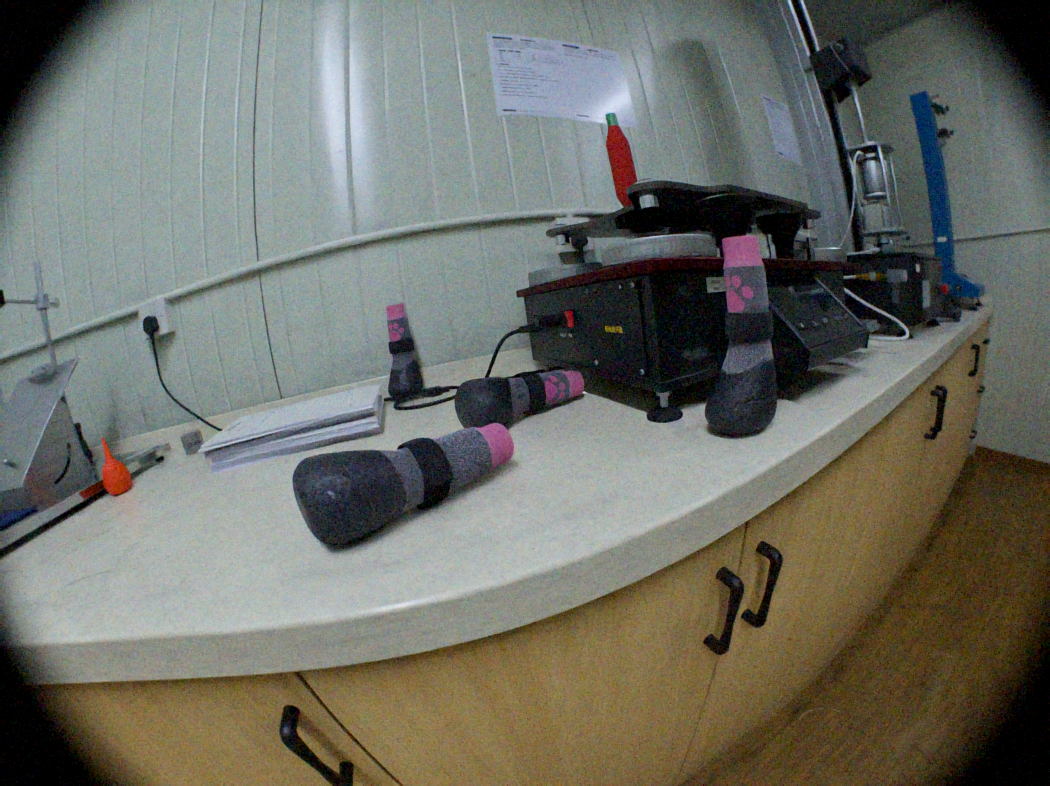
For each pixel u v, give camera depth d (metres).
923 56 0.870
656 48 0.867
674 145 0.941
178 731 0.152
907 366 0.411
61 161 0.386
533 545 0.229
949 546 0.789
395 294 0.777
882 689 0.500
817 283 0.462
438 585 0.197
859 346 0.401
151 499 0.331
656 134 0.916
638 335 0.408
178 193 0.544
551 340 0.657
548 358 0.689
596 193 0.887
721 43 0.946
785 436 0.304
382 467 0.253
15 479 0.215
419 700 0.223
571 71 0.800
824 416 0.323
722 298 0.411
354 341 0.763
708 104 0.962
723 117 0.990
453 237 0.796
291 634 0.159
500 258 0.839
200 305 0.618
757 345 0.309
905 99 1.068
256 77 0.547
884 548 0.579
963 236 1.053
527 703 0.259
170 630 0.133
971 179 0.922
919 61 0.900
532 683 0.255
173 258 0.571
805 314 0.388
